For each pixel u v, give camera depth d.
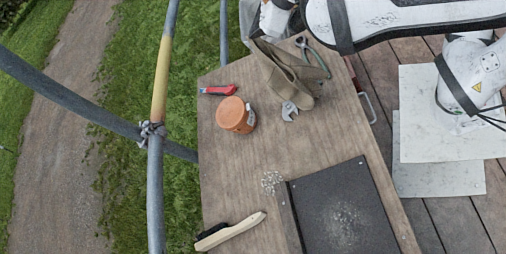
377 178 0.637
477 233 1.025
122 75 6.353
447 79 0.473
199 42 6.210
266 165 0.733
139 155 4.607
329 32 0.272
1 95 9.399
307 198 0.635
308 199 0.633
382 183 0.625
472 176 1.202
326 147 0.726
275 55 0.578
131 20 7.952
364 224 0.561
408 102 0.838
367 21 0.258
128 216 3.734
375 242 0.527
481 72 0.440
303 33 1.014
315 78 0.737
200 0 7.331
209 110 0.908
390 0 0.248
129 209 3.853
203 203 0.692
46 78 0.424
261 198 0.671
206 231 0.612
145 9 8.203
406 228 0.540
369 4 0.253
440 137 0.740
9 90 9.153
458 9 0.232
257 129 0.816
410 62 1.743
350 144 0.714
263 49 0.562
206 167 0.769
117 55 7.024
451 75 0.471
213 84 0.979
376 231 0.543
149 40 6.930
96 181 4.417
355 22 0.260
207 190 0.717
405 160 0.729
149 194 0.549
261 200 0.668
